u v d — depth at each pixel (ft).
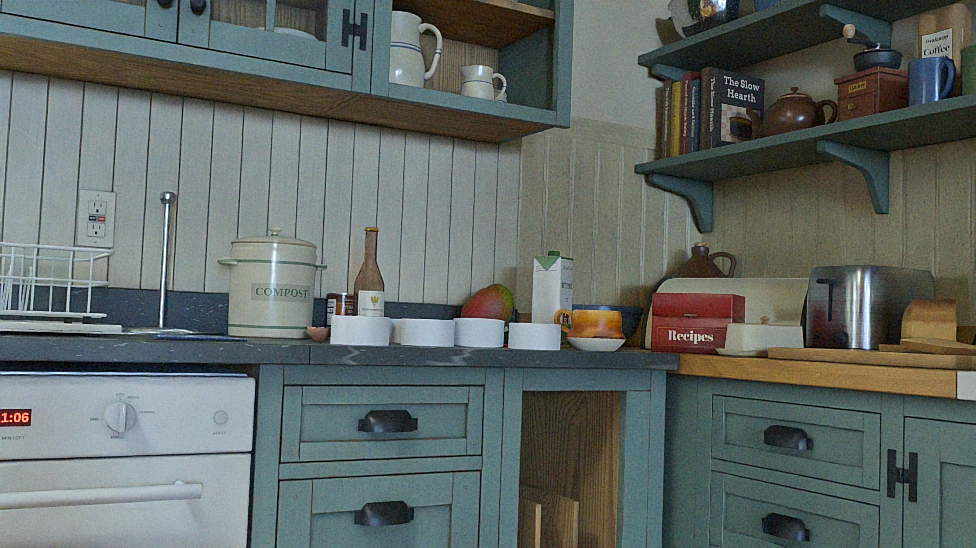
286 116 6.906
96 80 6.201
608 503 6.059
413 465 5.208
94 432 4.351
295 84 6.112
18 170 6.011
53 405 4.268
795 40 7.752
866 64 6.693
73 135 6.179
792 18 7.224
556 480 6.588
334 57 6.020
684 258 8.832
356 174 7.169
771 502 5.463
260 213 6.788
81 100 6.210
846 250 7.479
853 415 5.005
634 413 5.990
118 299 6.246
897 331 6.077
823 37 7.649
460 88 7.629
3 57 5.722
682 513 6.116
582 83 8.308
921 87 6.075
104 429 4.373
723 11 8.027
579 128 8.251
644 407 6.032
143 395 4.463
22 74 6.038
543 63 7.197
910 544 4.665
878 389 4.746
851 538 4.995
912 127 6.338
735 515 5.734
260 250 6.067
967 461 4.432
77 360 4.261
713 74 7.947
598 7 8.423
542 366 5.515
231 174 6.692
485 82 6.855
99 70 5.944
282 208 6.871
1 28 5.071
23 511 4.206
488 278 7.724
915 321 5.724
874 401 4.897
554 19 7.011
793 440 5.266
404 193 7.366
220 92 6.404
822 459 5.191
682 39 8.911
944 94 5.997
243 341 4.836
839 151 6.890
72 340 4.253
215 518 4.627
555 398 6.659
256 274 6.064
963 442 4.455
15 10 5.107
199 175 6.579
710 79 7.976
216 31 5.649
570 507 5.886
